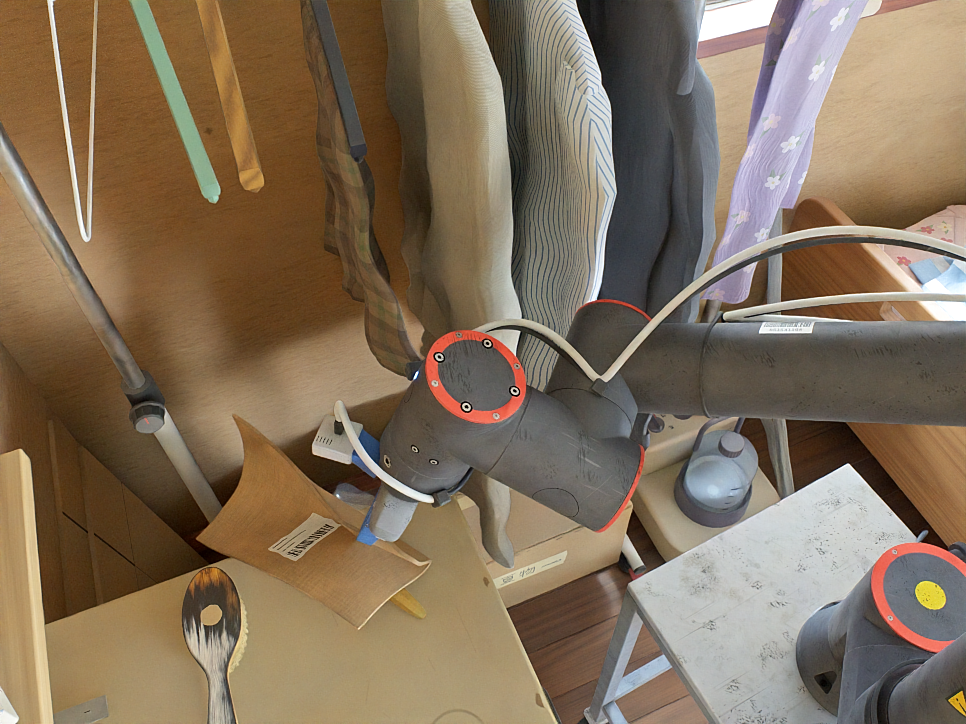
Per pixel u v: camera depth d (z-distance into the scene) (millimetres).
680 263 858
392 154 1235
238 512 1000
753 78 1420
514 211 1030
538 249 904
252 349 1424
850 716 756
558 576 1609
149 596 912
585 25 970
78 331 1243
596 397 639
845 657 822
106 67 968
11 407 1149
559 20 674
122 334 1282
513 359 624
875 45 1480
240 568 933
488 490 1071
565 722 1573
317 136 845
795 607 1009
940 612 786
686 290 632
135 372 951
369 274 805
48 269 1141
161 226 1165
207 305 1309
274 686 849
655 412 671
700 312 1925
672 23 675
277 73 1064
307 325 1435
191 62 1007
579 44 667
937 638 770
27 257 1113
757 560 1049
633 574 1713
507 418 598
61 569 1130
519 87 878
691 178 711
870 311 1569
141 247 1178
